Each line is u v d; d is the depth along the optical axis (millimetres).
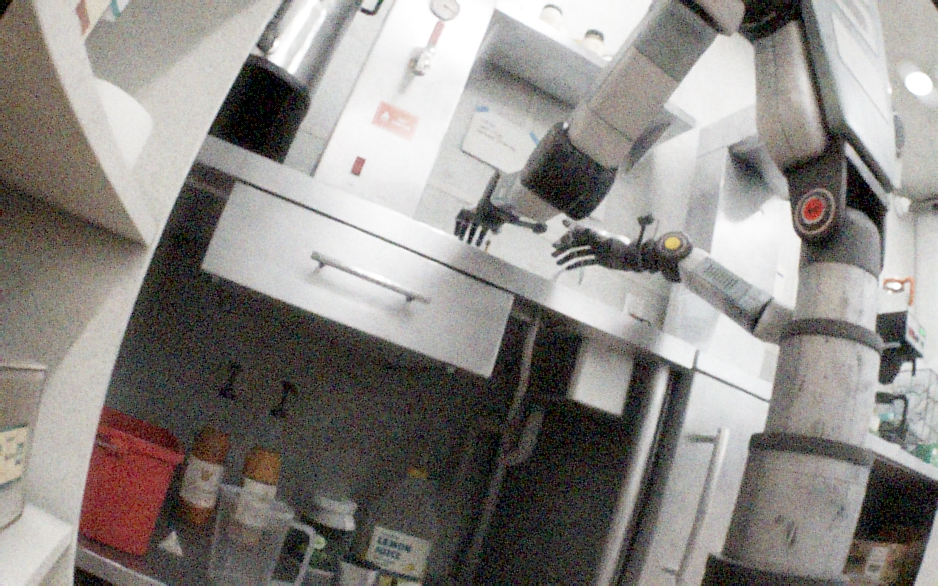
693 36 599
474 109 1595
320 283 782
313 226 785
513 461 1198
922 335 1627
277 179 768
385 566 1116
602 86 649
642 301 1738
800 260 568
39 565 294
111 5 329
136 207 378
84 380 439
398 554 1125
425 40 1016
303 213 781
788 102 554
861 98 554
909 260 2550
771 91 583
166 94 489
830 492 438
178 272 1263
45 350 425
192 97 499
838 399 469
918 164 2341
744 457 1042
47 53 146
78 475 425
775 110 571
